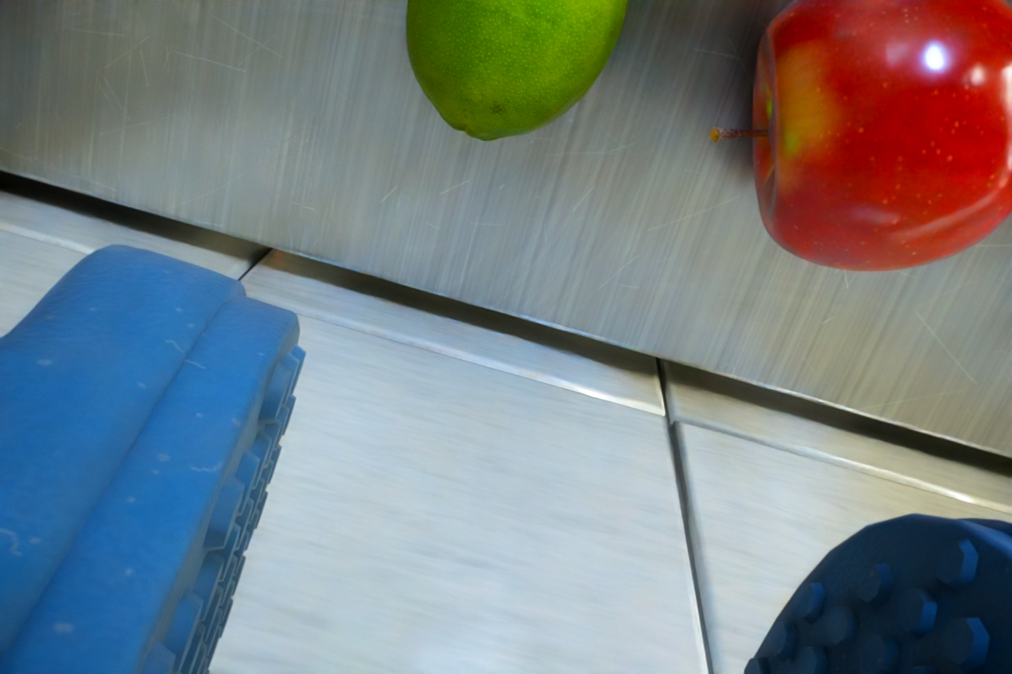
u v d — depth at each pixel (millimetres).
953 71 206
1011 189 216
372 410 256
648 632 204
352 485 223
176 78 291
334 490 219
